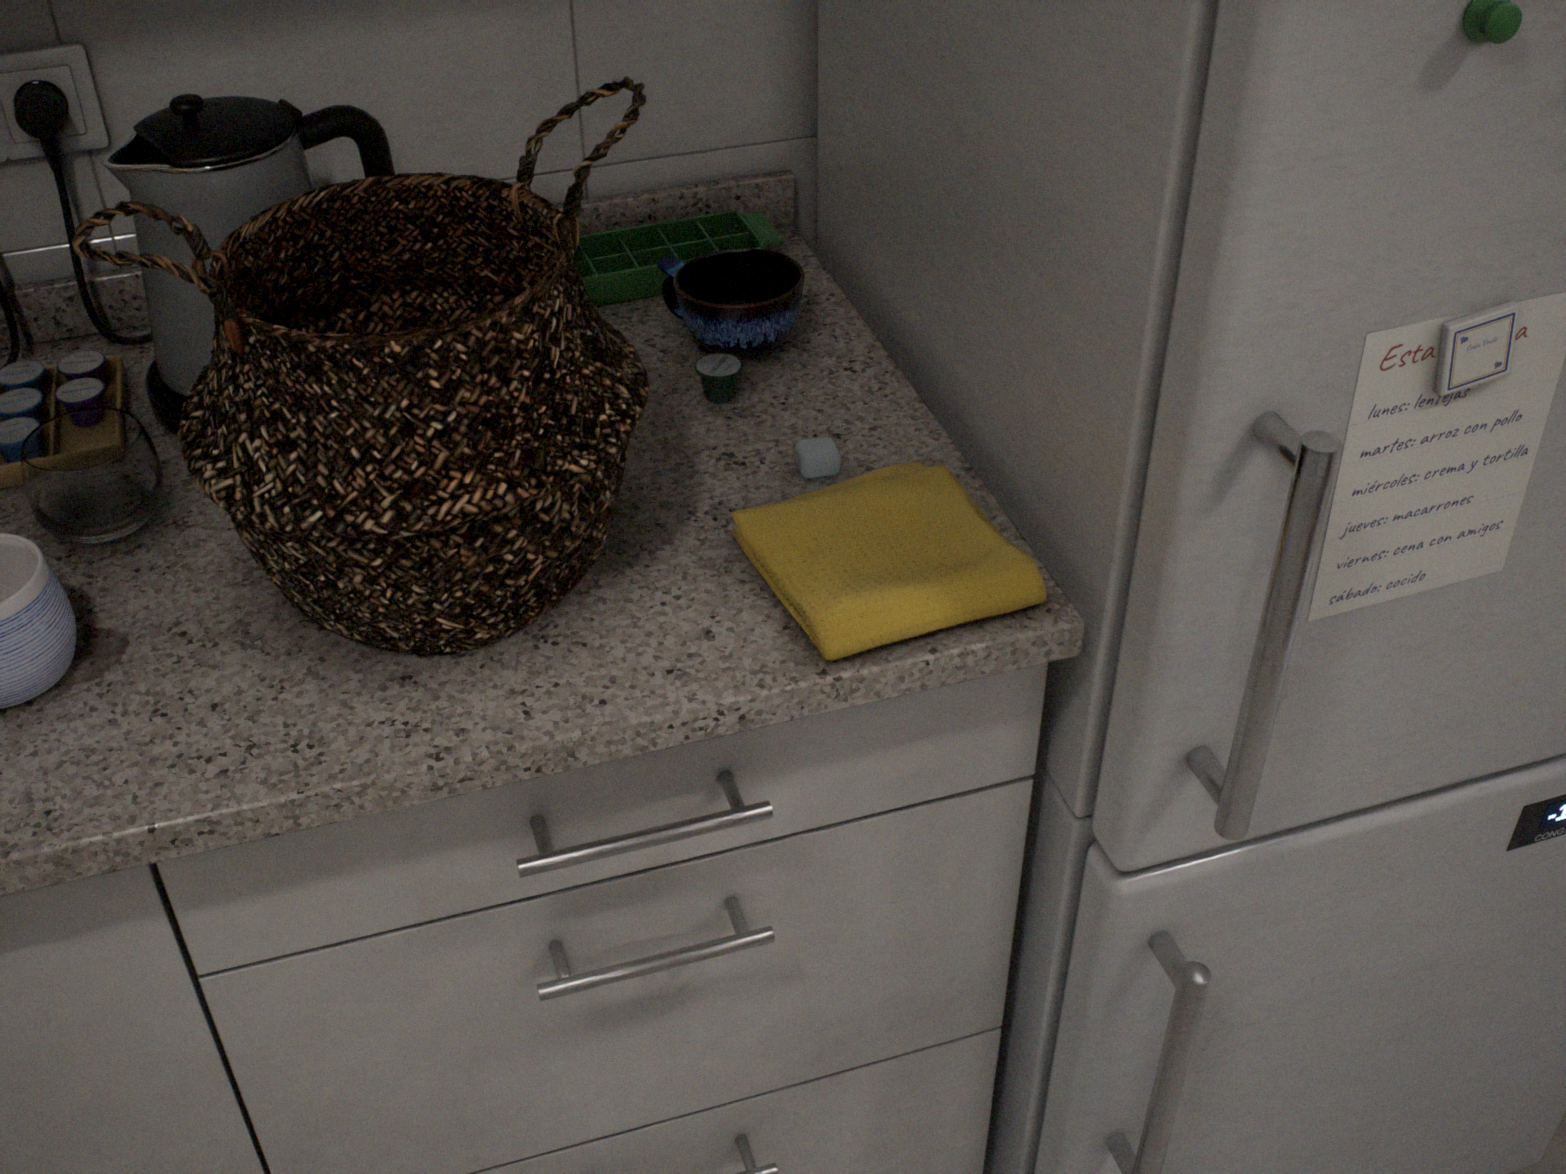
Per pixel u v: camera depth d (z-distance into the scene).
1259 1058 1.354
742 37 1.402
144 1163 1.149
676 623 1.058
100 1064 1.076
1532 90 0.837
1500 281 0.911
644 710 0.993
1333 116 0.809
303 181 1.178
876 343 1.339
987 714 1.140
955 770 1.165
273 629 1.056
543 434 0.957
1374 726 1.125
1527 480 1.020
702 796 1.100
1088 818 1.196
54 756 0.964
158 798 0.936
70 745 0.971
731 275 1.348
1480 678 1.131
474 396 0.925
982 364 1.189
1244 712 0.987
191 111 1.134
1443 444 0.976
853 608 1.023
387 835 1.033
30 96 1.215
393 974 1.111
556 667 1.025
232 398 0.955
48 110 1.224
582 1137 1.291
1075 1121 1.325
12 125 1.247
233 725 0.985
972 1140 1.479
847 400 1.270
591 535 1.043
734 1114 1.336
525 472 0.940
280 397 0.921
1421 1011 1.396
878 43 1.262
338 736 0.977
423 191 1.065
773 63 1.425
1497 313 0.915
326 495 0.927
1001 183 1.093
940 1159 1.482
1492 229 0.886
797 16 1.406
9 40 1.220
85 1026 1.051
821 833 1.161
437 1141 1.236
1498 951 1.376
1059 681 1.167
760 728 1.079
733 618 1.062
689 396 1.276
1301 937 1.260
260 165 1.137
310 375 0.908
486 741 0.973
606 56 1.375
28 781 0.948
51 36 1.228
